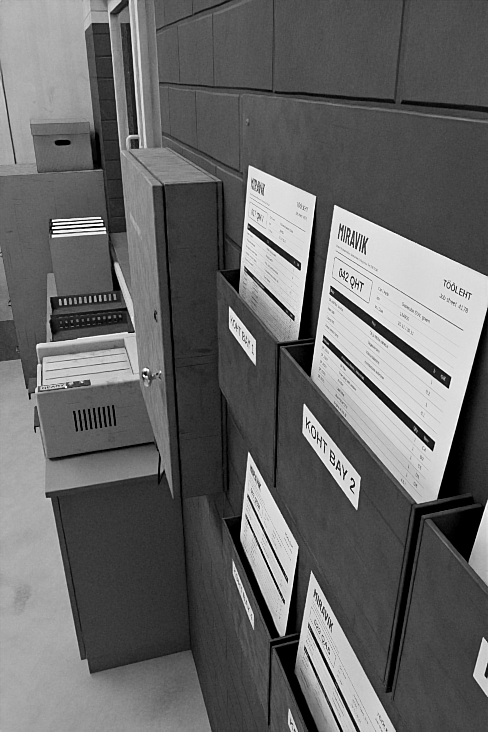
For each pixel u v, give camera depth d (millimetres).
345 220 484
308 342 580
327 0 482
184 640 2076
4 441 3301
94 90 3308
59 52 3523
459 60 336
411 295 398
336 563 492
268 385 616
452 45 340
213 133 892
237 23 715
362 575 443
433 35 356
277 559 794
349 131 460
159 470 1653
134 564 1869
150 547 1858
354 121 451
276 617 809
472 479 364
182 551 1901
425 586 355
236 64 739
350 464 438
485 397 342
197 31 907
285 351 555
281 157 610
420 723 382
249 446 891
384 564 405
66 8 3439
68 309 2927
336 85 487
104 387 1738
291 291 605
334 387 519
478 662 309
